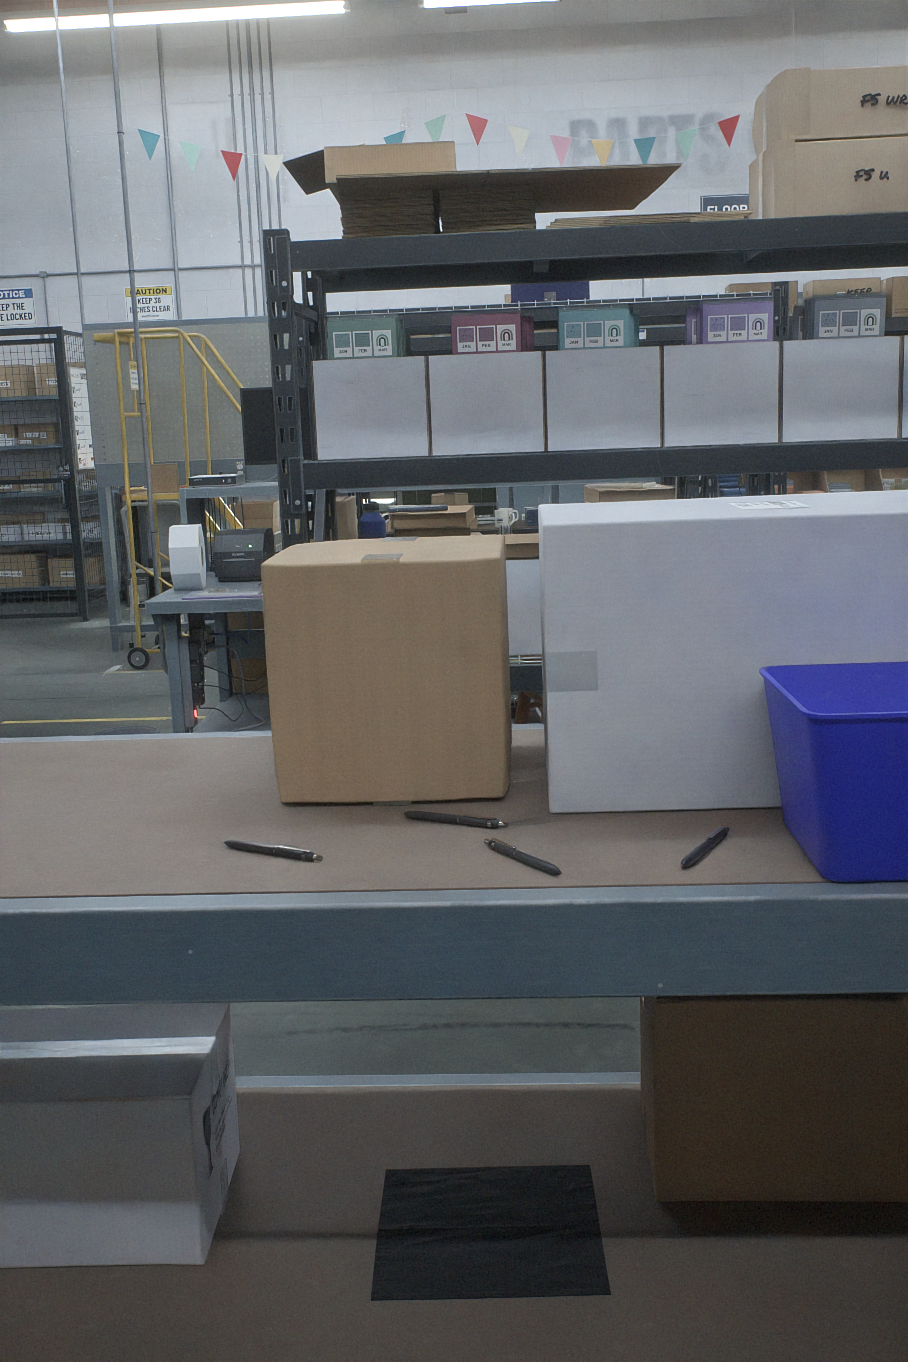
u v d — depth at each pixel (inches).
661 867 55.41
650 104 406.16
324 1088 85.70
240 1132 80.77
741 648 61.25
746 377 134.85
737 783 62.52
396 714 64.84
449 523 179.08
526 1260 67.40
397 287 150.53
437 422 137.17
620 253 126.93
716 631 61.18
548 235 126.95
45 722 253.29
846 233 125.52
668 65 403.77
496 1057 114.01
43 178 419.65
